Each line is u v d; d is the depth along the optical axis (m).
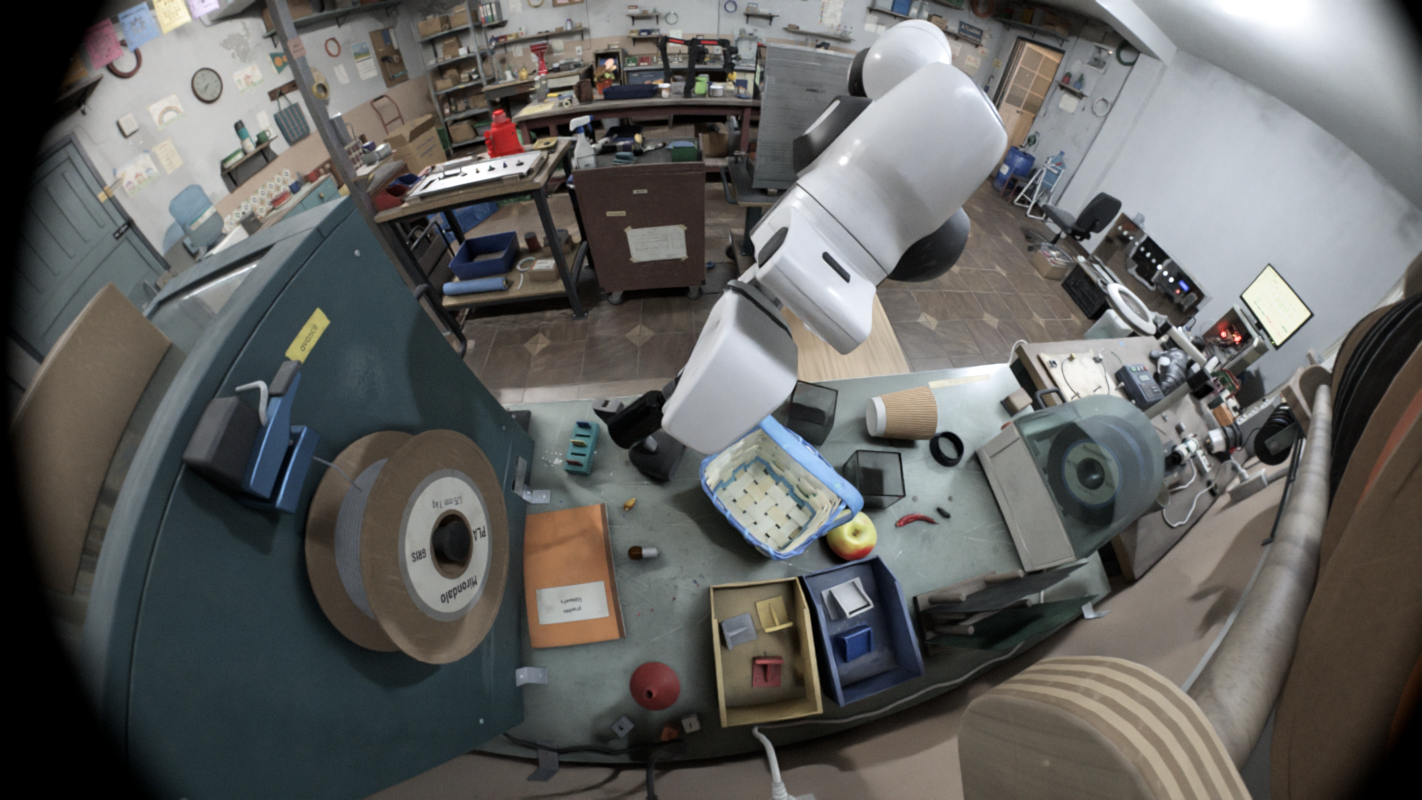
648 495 0.546
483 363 1.596
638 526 0.515
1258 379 1.348
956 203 0.180
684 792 0.252
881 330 1.027
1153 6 0.991
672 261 1.699
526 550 0.456
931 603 0.450
